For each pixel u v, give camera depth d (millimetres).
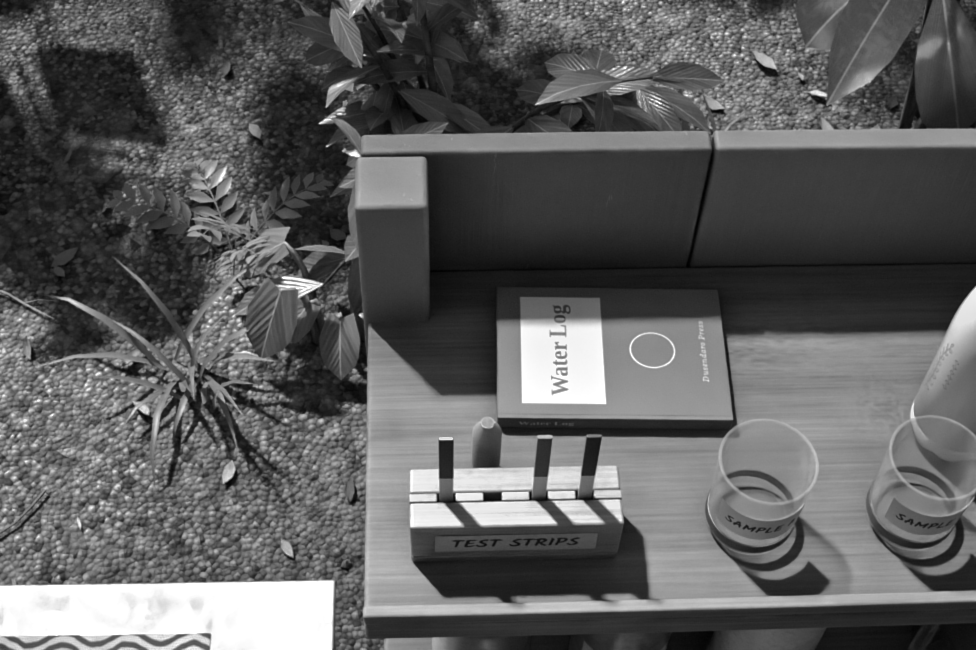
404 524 886
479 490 848
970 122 2568
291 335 2760
